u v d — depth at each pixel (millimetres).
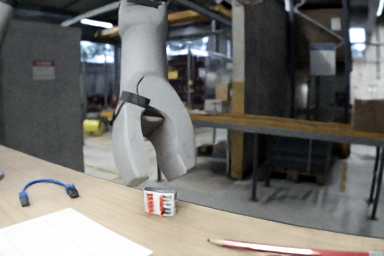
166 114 313
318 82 7875
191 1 7051
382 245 216
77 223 275
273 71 4114
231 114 3211
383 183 2932
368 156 4376
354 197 2583
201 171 3707
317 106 8000
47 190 373
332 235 249
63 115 2806
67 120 2857
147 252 229
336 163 3987
